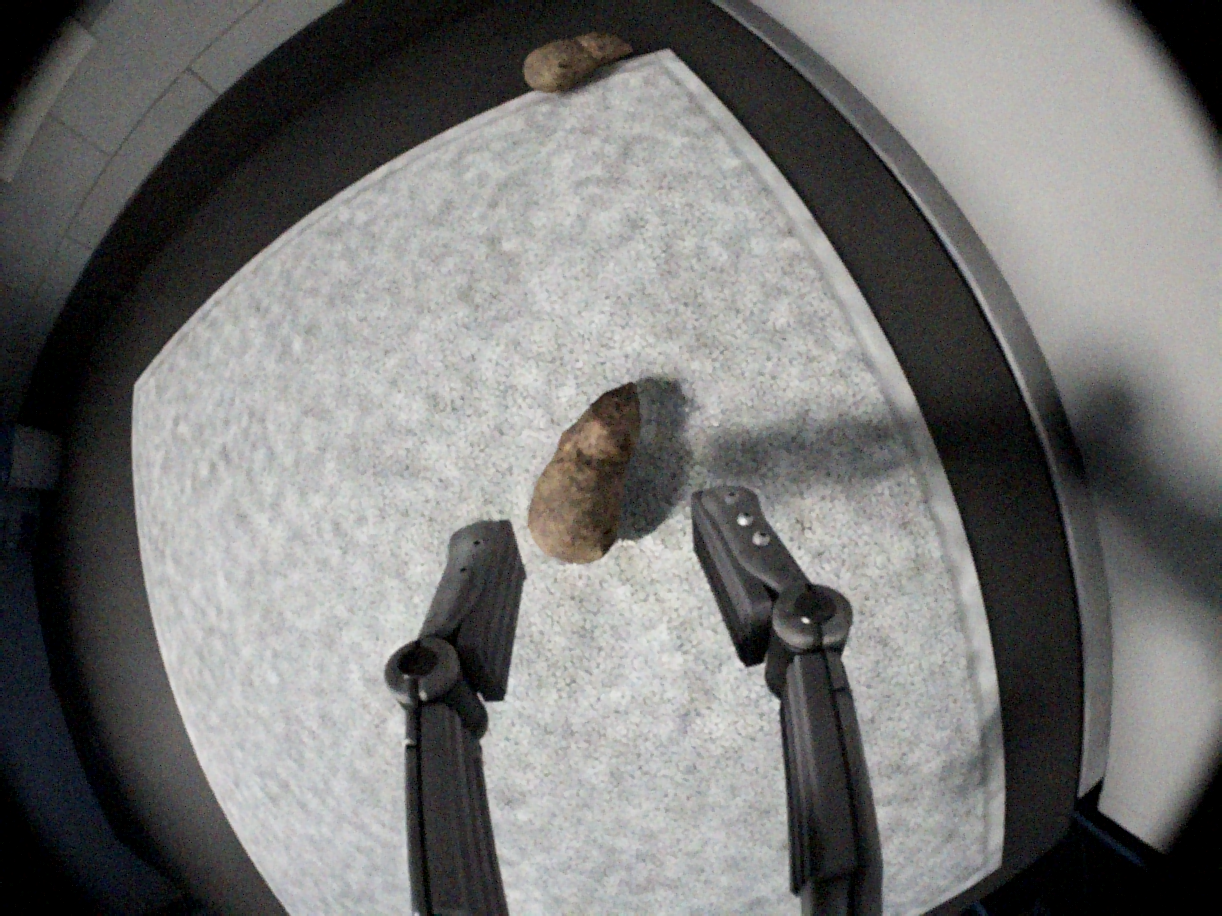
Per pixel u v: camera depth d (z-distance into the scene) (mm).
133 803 176
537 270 156
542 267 156
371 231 175
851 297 136
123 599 191
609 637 133
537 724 132
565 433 128
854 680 118
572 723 131
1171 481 58
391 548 150
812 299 138
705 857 115
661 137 157
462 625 66
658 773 124
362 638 147
